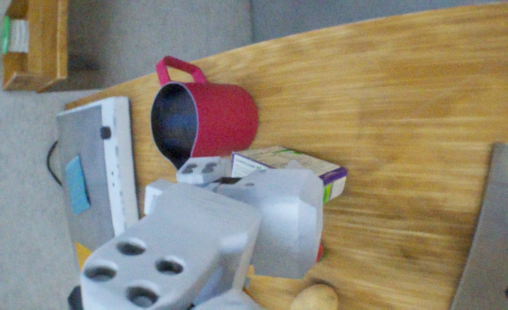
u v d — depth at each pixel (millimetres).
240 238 78
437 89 226
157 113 327
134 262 58
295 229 110
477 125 209
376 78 257
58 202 728
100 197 536
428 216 241
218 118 293
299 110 310
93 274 56
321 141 299
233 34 1256
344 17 1084
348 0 1063
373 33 252
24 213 655
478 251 207
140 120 496
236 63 354
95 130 518
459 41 208
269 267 118
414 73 236
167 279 56
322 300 278
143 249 65
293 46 305
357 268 288
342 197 292
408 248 255
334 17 1109
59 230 729
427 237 243
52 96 706
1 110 605
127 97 517
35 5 491
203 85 302
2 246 608
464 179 220
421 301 249
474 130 211
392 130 254
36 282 670
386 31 245
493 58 194
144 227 70
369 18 1025
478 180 213
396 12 961
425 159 239
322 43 285
